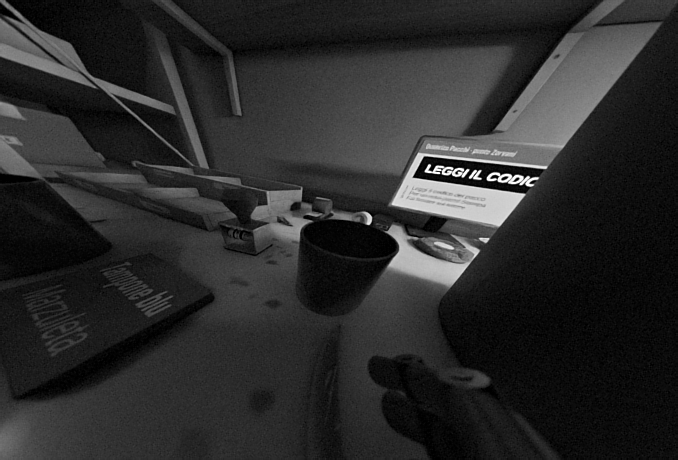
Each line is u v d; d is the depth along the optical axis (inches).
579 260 2.44
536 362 2.73
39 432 2.23
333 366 3.34
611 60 9.18
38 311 3.29
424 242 11.74
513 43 9.98
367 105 14.33
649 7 7.67
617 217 2.18
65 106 27.46
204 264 6.22
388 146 15.56
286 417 2.73
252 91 17.15
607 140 2.55
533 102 10.99
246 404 2.80
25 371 2.46
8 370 2.44
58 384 2.52
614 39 8.81
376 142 15.73
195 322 4.02
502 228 4.29
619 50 8.93
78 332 3.05
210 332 3.85
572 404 2.35
